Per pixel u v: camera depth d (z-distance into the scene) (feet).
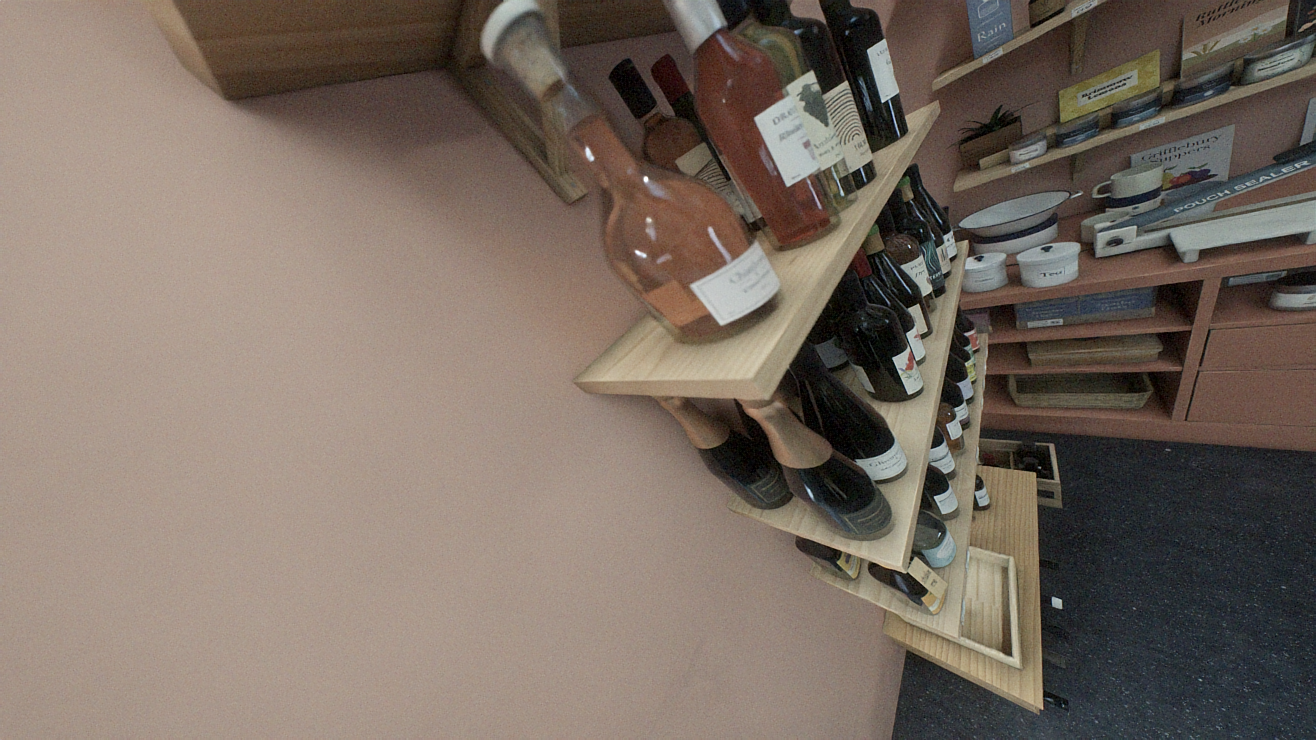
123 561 0.622
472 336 1.018
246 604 0.713
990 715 2.948
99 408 0.615
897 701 3.276
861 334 1.475
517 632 1.059
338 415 0.819
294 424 0.771
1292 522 2.961
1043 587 3.395
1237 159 3.043
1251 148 2.965
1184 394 3.346
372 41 0.794
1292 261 2.342
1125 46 2.853
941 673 3.280
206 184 0.706
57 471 0.586
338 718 0.793
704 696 1.578
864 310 1.448
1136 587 3.104
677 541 1.517
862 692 2.749
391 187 0.909
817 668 2.287
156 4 0.562
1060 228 3.750
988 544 3.188
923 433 1.513
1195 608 2.861
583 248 1.280
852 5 3.360
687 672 1.516
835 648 2.475
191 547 0.672
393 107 0.920
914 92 3.643
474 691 0.976
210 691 0.678
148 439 0.646
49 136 0.596
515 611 1.059
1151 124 2.758
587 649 1.209
